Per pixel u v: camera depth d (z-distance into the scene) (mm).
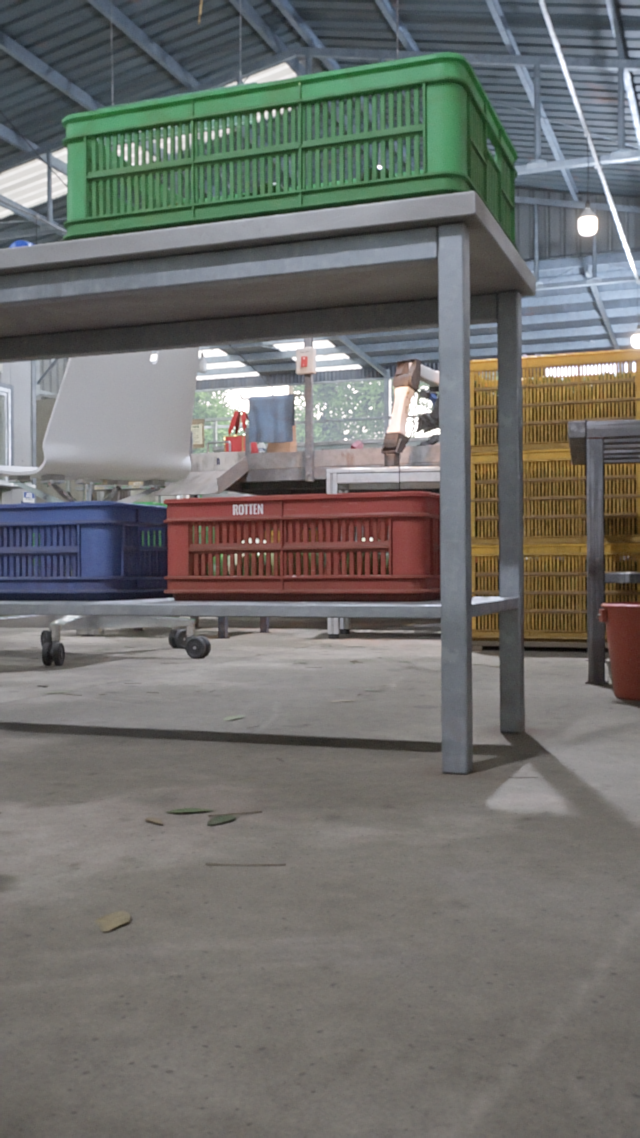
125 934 826
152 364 3373
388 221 1466
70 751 1668
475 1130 534
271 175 1551
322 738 1779
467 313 1469
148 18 10445
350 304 1910
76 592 1763
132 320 2020
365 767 1516
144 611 1615
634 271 13846
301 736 1802
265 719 2010
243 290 1809
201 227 1558
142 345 2053
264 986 721
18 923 854
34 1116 551
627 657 2258
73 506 1768
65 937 820
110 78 11386
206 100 1583
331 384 34981
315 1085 582
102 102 11788
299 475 4940
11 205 11187
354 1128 537
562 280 15503
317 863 1022
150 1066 606
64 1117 550
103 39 10640
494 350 19153
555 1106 558
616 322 17623
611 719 1978
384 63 1488
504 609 1705
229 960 770
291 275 1545
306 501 1640
